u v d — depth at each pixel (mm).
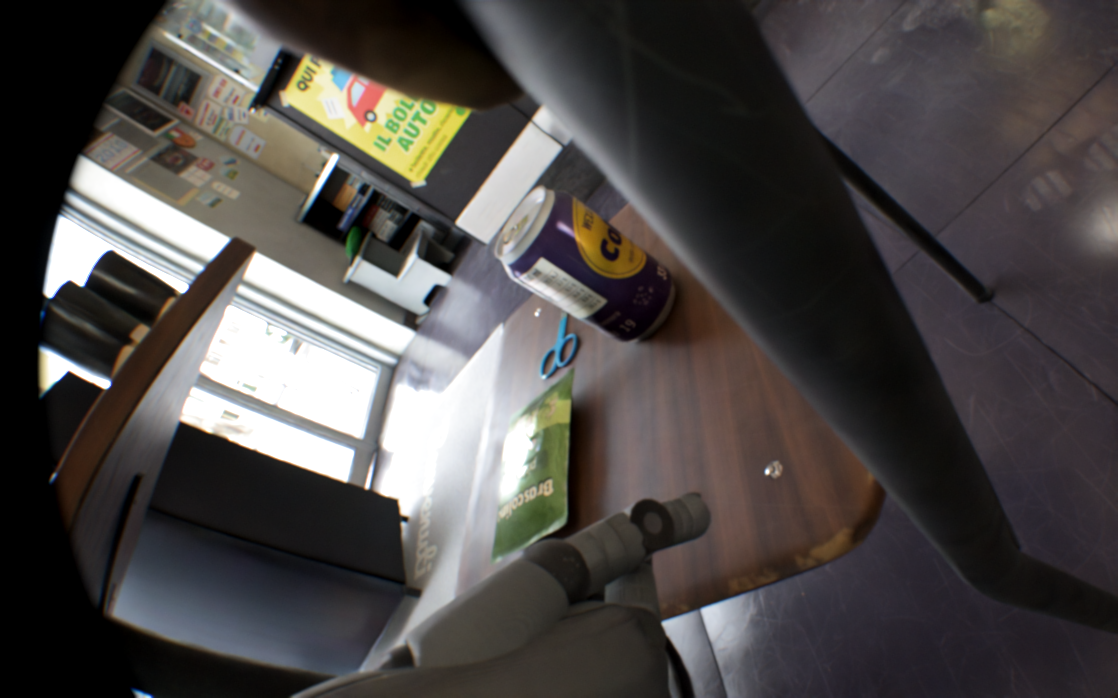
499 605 124
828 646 632
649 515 169
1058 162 681
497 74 54
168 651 467
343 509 1630
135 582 1099
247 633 1278
